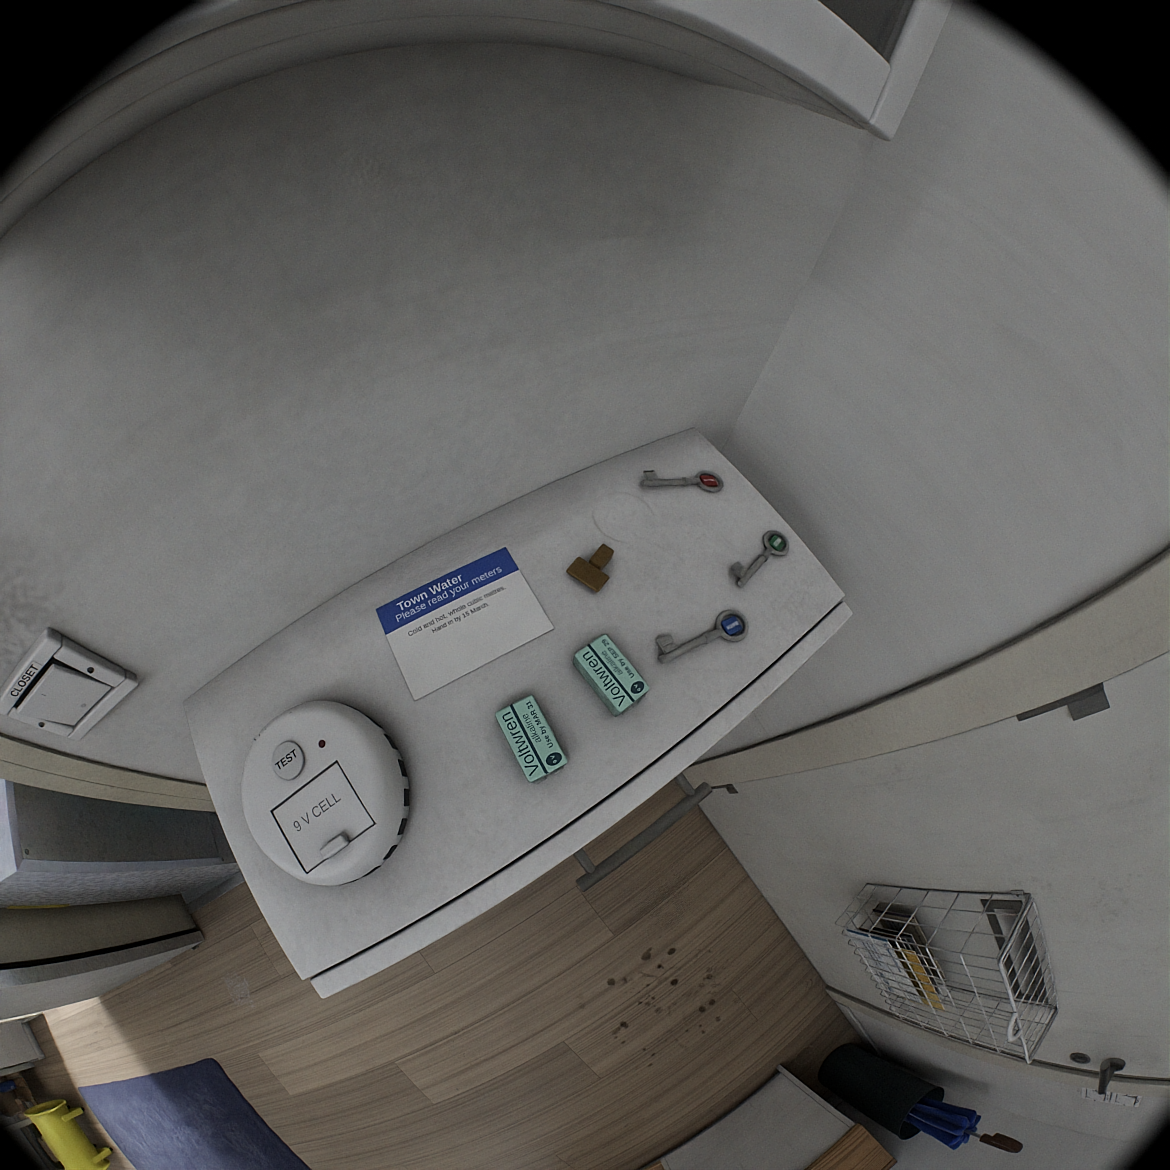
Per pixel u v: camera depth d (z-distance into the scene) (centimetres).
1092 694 18.4
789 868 86.9
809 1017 95.4
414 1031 84.0
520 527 31.6
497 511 31.9
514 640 28.3
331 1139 59.6
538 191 11.8
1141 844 13.4
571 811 25.0
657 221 15.8
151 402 9.2
